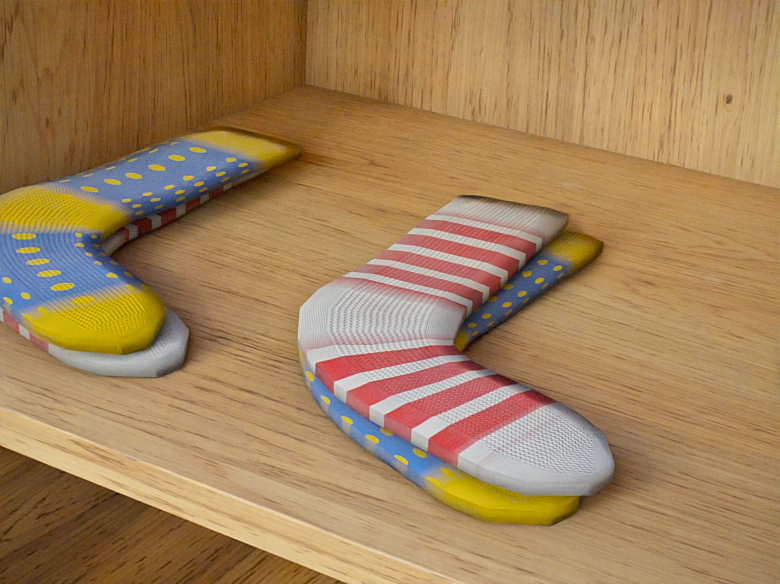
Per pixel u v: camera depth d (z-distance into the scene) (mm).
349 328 611
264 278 704
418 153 879
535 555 505
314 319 618
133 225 735
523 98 918
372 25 957
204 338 644
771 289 720
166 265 713
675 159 879
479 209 742
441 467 535
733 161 861
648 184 848
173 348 614
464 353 642
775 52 827
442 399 558
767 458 572
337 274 713
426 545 508
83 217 707
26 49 764
